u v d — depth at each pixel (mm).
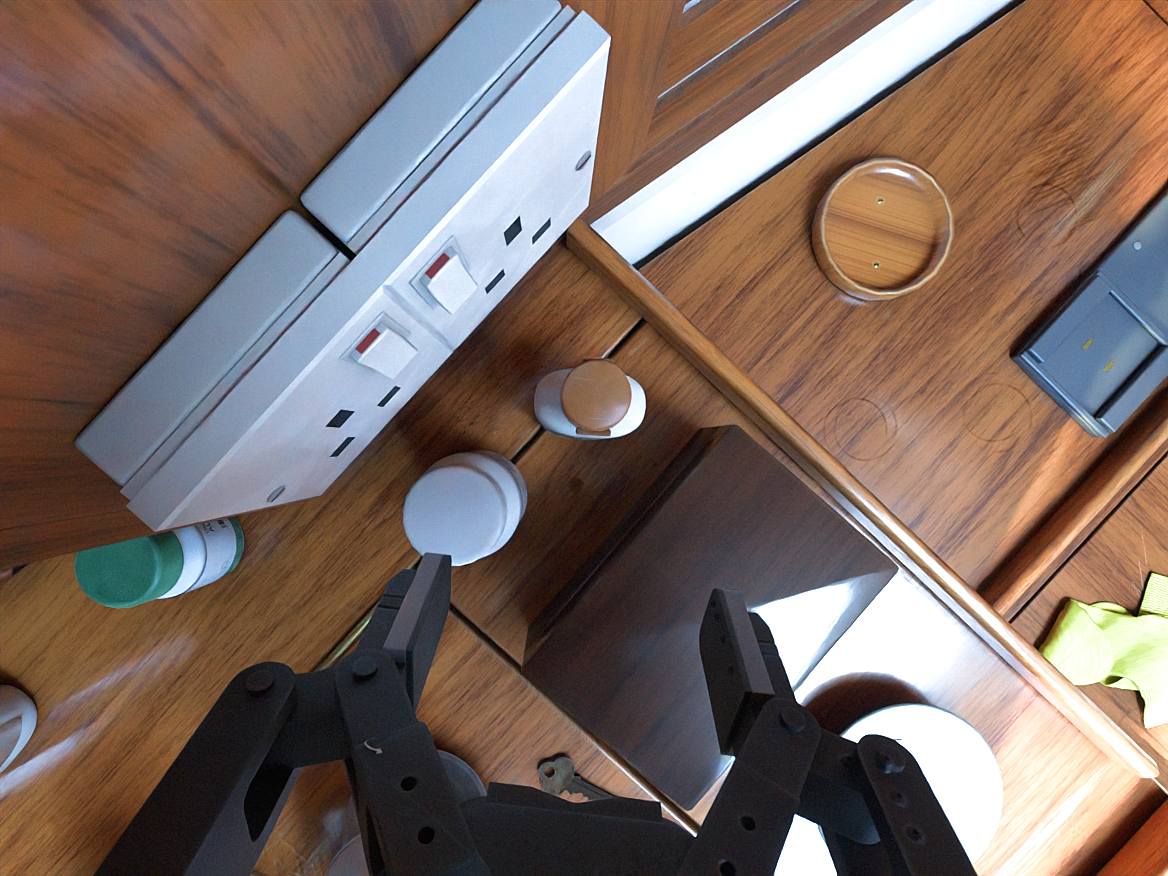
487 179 126
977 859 354
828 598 280
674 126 361
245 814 109
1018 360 552
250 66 94
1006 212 554
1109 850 356
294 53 98
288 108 106
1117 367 551
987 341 557
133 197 94
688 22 259
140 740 338
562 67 124
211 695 338
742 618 147
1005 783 353
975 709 351
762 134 511
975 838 331
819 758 118
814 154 547
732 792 99
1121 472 538
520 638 342
